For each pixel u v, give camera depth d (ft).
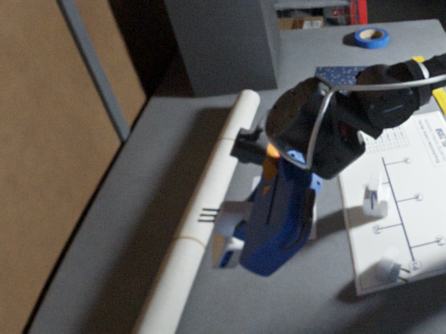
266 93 3.759
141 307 2.123
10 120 2.125
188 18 3.311
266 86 3.785
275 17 4.361
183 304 2.075
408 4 13.038
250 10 3.396
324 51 4.436
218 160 2.789
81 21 2.794
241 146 1.485
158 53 4.051
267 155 1.536
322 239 2.485
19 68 2.228
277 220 1.404
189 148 3.134
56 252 2.362
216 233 1.668
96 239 2.454
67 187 2.531
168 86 3.829
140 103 3.587
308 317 2.101
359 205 2.703
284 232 1.371
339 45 4.556
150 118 3.429
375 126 1.551
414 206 2.702
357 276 2.290
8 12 2.180
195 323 2.064
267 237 1.378
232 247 1.681
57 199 2.427
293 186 1.508
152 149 3.118
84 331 2.007
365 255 2.399
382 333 2.042
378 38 4.713
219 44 3.480
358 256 2.393
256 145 1.528
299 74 4.040
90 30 2.948
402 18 12.139
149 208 2.657
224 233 1.682
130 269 2.300
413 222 2.596
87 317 2.067
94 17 3.014
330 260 2.370
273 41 3.929
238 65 3.616
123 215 2.606
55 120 2.485
